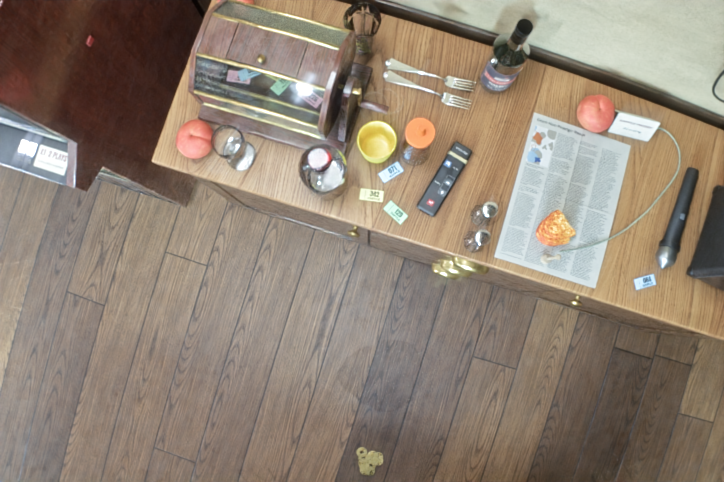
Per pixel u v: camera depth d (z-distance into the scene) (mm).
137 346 2278
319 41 1160
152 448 2245
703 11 1034
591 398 2260
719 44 1118
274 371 2270
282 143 1414
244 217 2317
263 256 2305
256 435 2251
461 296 2292
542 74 1439
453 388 2265
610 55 1340
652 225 1409
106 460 2241
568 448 2244
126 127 1563
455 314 2287
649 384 2263
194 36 1811
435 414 2257
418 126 1252
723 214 1307
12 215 2319
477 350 2276
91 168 1442
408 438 2250
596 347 2275
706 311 1392
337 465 2241
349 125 1391
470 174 1419
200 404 2260
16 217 2319
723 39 1095
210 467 2240
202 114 1411
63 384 2265
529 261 1402
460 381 2267
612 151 1423
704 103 1390
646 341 2277
